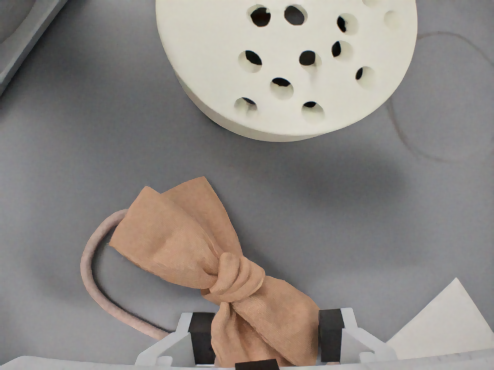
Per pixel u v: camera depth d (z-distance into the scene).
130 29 0.203
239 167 0.210
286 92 0.166
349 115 0.165
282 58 0.162
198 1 0.158
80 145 0.205
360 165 0.214
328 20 0.162
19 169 0.203
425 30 0.213
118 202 0.208
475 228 0.221
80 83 0.203
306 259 0.215
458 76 0.215
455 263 0.221
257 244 0.213
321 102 0.164
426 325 0.220
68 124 0.204
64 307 0.209
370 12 0.163
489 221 0.221
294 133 0.165
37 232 0.206
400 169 0.216
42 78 0.201
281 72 0.162
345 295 0.218
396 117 0.214
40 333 0.209
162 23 0.159
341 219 0.215
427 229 0.219
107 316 0.210
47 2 0.188
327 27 0.162
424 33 0.213
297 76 0.163
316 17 0.162
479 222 0.221
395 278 0.219
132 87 0.205
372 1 0.166
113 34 0.203
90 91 0.204
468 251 0.221
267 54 0.161
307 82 0.163
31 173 0.204
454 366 0.123
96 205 0.207
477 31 0.215
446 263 0.221
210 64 0.160
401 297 0.220
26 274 0.206
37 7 0.188
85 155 0.205
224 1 0.159
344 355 0.167
